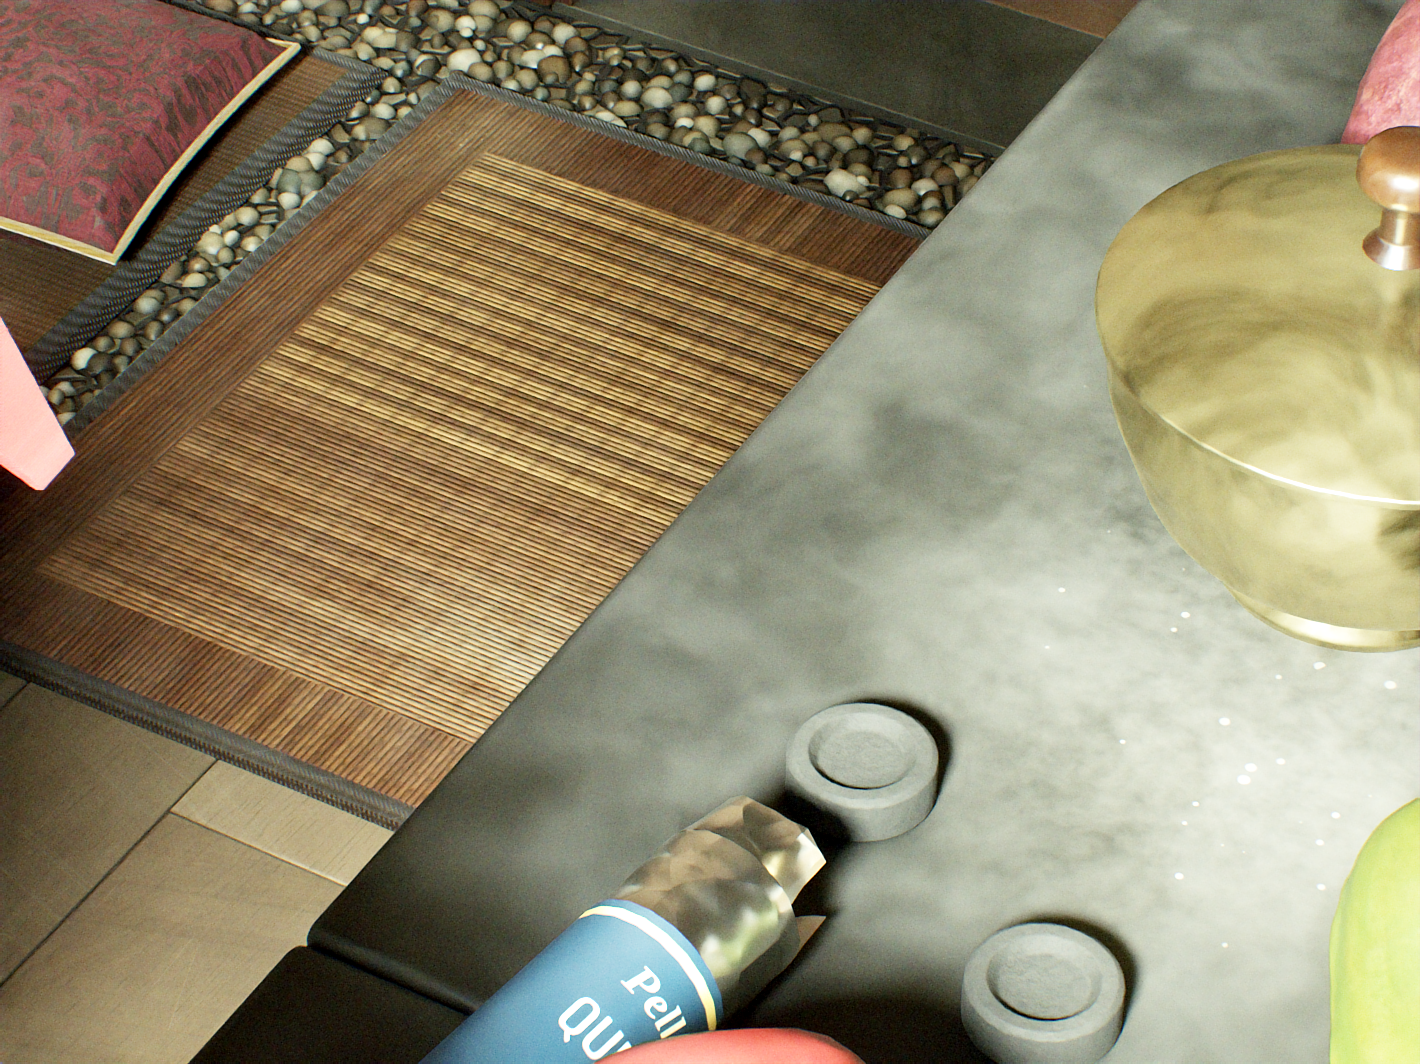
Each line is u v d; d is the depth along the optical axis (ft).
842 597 2.994
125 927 6.769
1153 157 3.438
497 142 8.518
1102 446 3.136
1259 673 2.938
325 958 2.704
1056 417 3.163
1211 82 3.527
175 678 7.218
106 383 7.923
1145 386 2.810
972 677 2.929
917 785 2.786
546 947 2.584
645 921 2.571
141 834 6.938
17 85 8.147
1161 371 2.814
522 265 8.186
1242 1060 2.648
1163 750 2.874
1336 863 2.789
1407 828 2.522
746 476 3.100
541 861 2.777
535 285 8.135
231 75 8.396
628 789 2.833
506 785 2.834
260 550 7.492
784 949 2.630
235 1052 2.637
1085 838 2.804
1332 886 2.772
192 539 7.512
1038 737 2.881
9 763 7.066
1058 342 3.237
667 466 7.702
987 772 2.853
